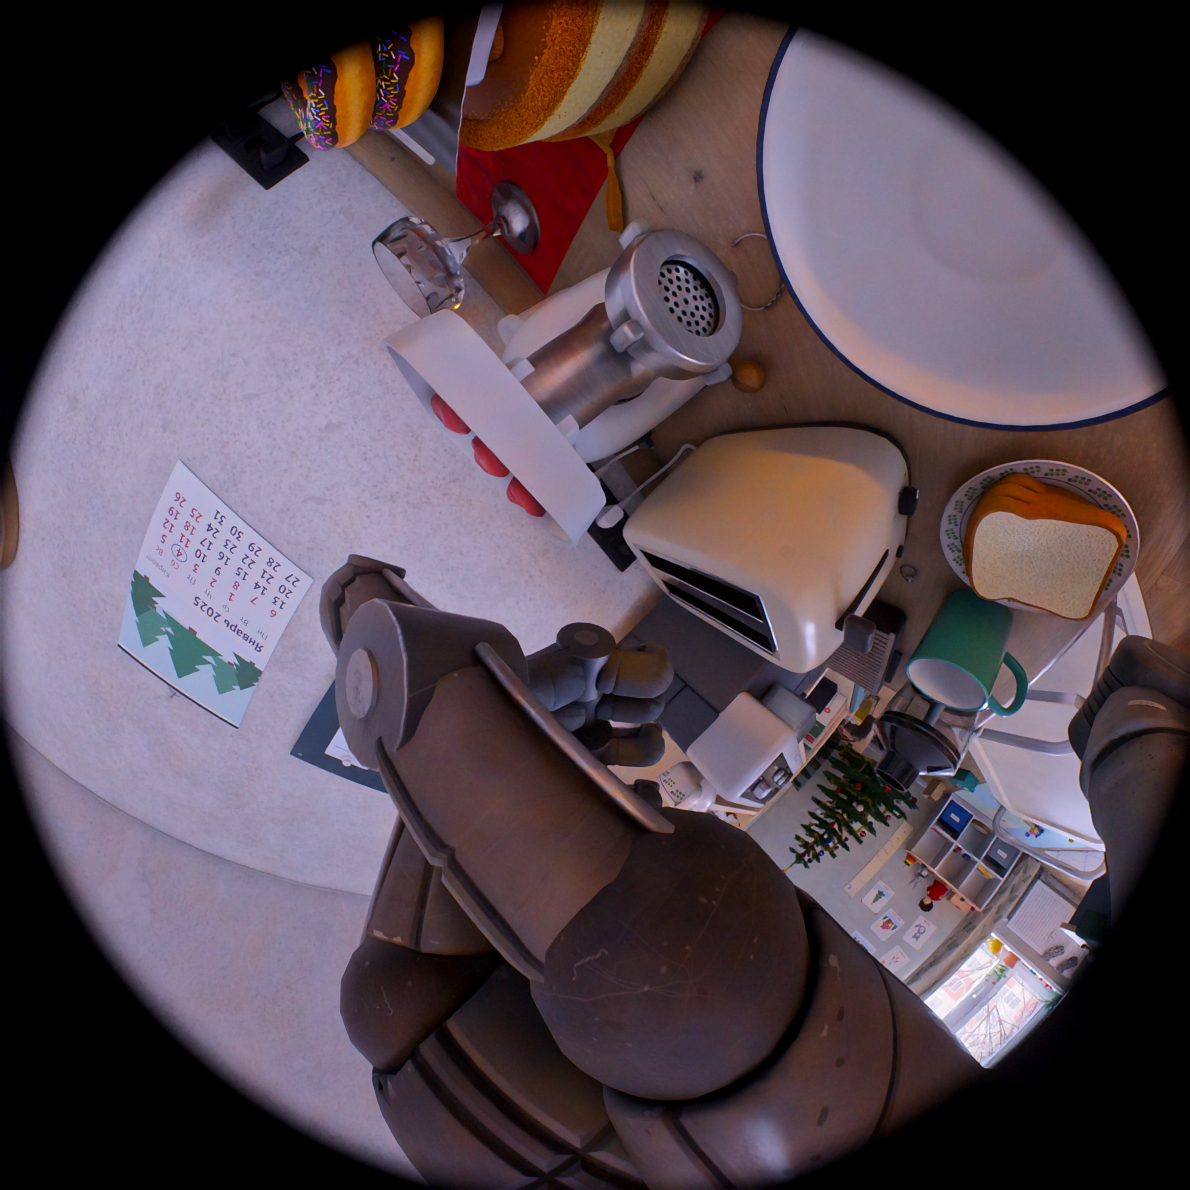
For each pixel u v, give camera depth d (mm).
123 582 151
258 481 247
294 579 314
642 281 84
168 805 238
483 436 100
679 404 230
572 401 124
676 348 102
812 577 150
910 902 1221
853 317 92
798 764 366
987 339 53
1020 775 301
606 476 475
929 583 207
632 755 92
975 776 1103
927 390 83
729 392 255
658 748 93
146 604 184
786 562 157
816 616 161
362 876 586
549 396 117
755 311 161
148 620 190
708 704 357
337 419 273
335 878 544
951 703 170
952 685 177
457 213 197
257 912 311
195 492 197
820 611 159
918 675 203
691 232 131
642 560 361
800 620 163
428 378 82
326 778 439
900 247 56
